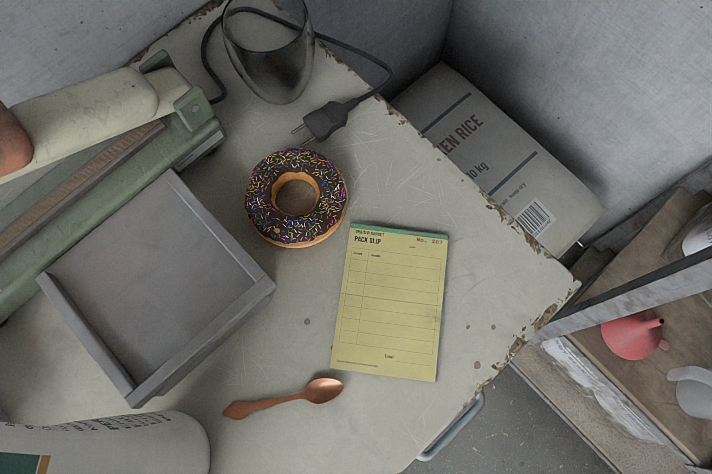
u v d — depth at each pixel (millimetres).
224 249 489
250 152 563
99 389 491
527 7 977
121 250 490
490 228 536
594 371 875
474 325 507
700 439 807
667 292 557
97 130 424
